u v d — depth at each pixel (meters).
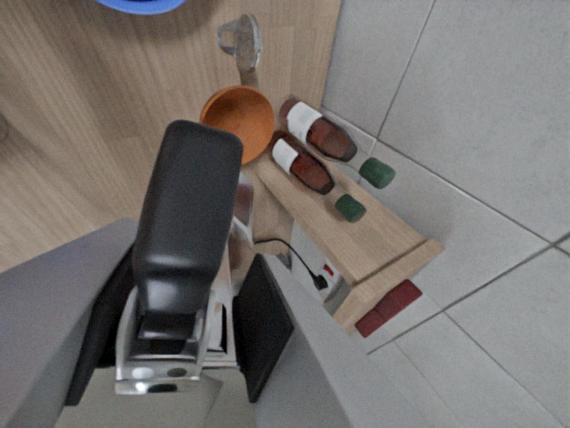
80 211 0.347
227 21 0.283
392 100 0.346
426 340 0.451
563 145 0.216
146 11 0.218
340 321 0.333
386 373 0.618
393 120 0.353
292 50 0.348
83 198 0.336
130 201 0.378
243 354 0.057
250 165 0.459
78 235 0.371
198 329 0.051
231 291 0.076
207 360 0.052
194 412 0.052
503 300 0.307
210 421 0.054
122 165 0.333
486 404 0.384
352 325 0.413
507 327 0.314
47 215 0.326
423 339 0.457
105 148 0.308
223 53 0.304
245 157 0.383
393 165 0.379
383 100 0.355
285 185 0.422
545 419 0.313
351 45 0.370
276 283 0.060
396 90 0.335
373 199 0.406
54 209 0.326
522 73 0.222
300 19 0.325
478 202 0.293
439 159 0.315
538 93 0.218
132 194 0.371
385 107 0.357
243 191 0.186
